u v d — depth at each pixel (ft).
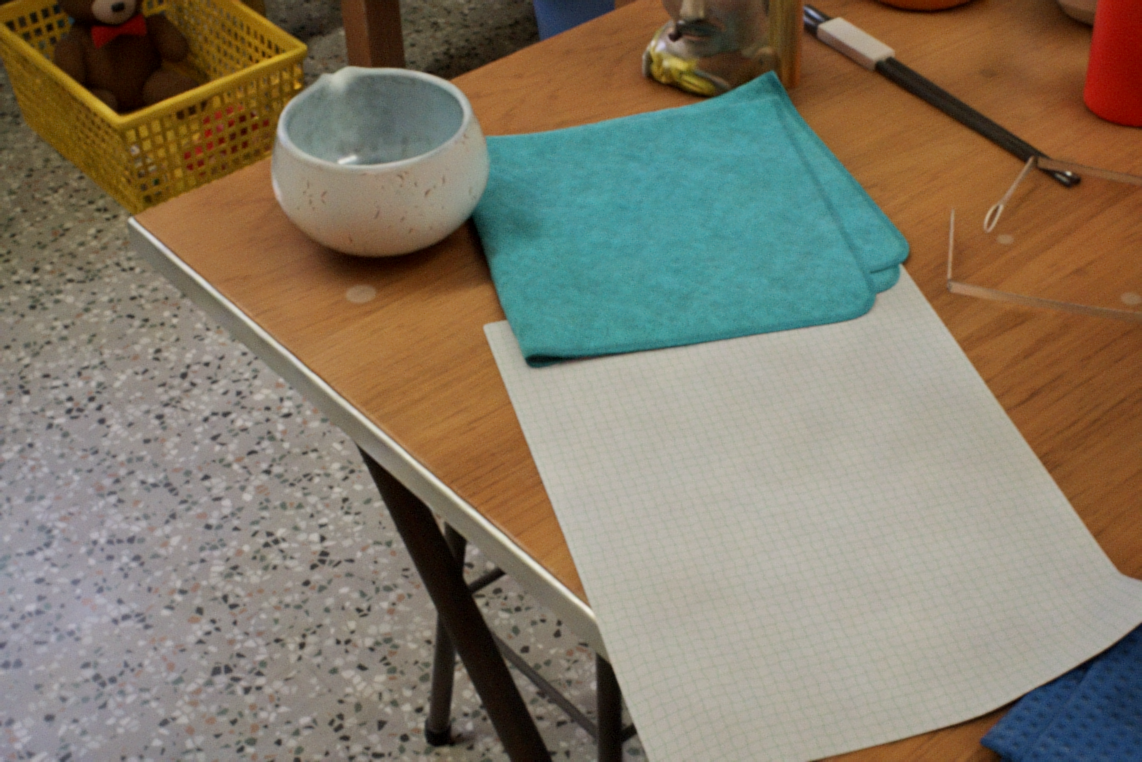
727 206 3.235
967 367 2.915
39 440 6.587
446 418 2.865
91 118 7.475
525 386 2.915
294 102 3.174
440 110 3.272
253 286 3.144
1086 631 2.450
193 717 5.588
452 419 2.863
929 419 2.824
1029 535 2.627
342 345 3.013
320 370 2.965
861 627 2.504
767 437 2.804
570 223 3.214
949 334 2.980
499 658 3.316
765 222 3.194
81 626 5.890
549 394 2.898
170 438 6.573
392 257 3.195
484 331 3.029
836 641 2.486
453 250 3.205
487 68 3.673
